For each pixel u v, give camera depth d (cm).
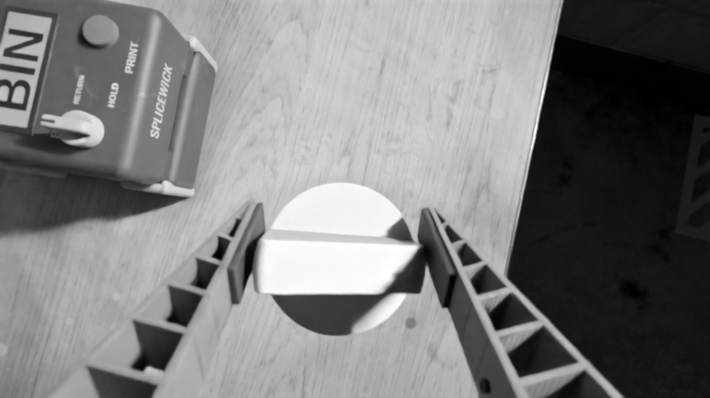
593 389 5.7
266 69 36.2
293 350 34.3
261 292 8.3
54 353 33.4
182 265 7.7
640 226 127.1
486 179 36.3
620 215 127.1
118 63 24.6
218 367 33.9
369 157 36.0
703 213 128.3
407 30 37.1
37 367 33.3
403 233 11.2
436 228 9.9
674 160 129.4
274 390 34.0
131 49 24.7
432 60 37.0
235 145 35.5
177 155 30.3
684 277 126.3
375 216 11.2
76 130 22.0
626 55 112.2
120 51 24.7
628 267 125.8
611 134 129.2
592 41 110.1
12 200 34.3
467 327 7.4
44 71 24.3
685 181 128.8
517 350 6.8
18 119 23.9
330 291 8.7
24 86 24.1
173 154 30.2
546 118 128.7
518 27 37.6
